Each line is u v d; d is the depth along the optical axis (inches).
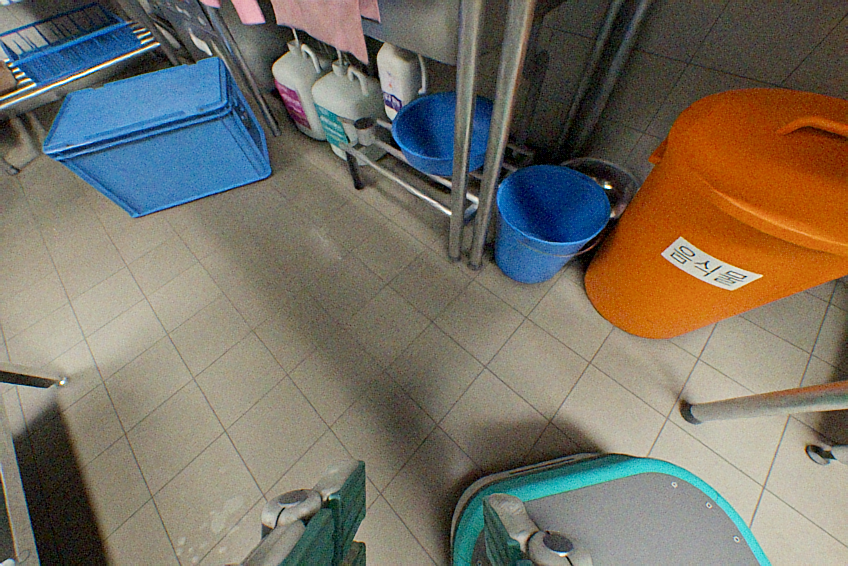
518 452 27.62
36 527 27.44
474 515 17.73
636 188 38.25
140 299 39.61
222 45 45.38
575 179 31.92
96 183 41.97
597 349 31.85
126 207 46.22
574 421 28.58
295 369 33.20
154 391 33.12
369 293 37.46
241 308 37.74
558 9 35.15
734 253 19.04
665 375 30.06
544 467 22.80
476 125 38.30
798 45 25.33
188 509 27.28
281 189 48.67
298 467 28.33
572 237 35.00
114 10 69.63
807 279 18.59
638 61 33.24
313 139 55.06
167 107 40.31
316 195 47.32
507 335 33.37
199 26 47.02
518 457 27.42
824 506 24.17
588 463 20.32
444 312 35.37
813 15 23.92
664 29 30.20
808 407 18.75
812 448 25.88
